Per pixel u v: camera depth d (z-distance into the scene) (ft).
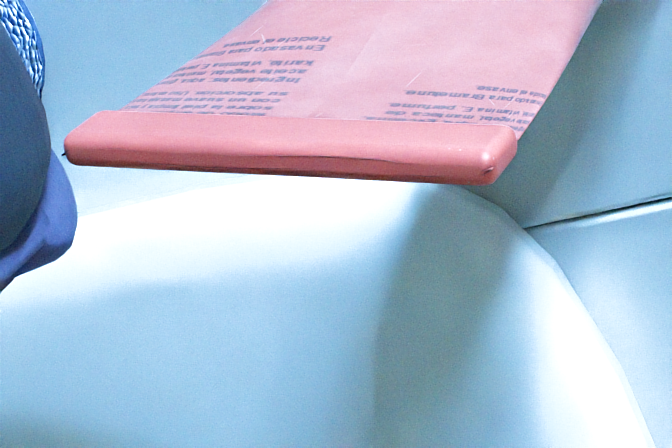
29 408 1.031
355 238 0.906
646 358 0.938
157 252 0.955
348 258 0.911
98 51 0.986
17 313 1.006
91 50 0.987
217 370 0.969
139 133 0.521
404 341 0.917
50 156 0.182
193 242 0.944
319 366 0.943
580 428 0.903
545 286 0.896
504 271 0.894
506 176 0.925
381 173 0.492
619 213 0.911
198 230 0.942
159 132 0.520
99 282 0.976
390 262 0.903
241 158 0.506
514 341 0.896
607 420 0.907
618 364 0.925
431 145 0.487
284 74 0.560
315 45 0.573
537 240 0.933
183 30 0.961
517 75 0.539
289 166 0.501
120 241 0.966
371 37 0.570
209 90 0.560
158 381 0.987
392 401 0.935
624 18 0.867
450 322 0.903
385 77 0.547
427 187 0.907
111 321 0.983
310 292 0.926
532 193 0.923
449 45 0.559
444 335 0.907
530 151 0.914
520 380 0.903
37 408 1.029
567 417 0.903
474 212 0.902
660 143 0.886
